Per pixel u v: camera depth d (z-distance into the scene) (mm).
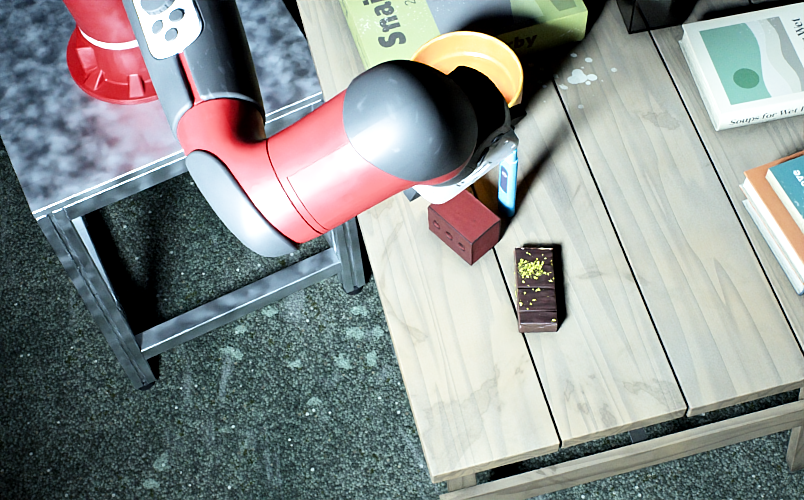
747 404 2133
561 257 1453
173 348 2241
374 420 2150
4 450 2152
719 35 1573
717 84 1532
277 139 896
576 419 1345
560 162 1524
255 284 2145
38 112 1751
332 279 2302
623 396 1357
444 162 887
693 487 2060
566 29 1589
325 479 2097
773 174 1396
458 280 1442
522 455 1334
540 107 1570
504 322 1411
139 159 1700
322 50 1635
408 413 2154
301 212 885
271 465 2115
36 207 1666
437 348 1397
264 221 887
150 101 1751
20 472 2129
